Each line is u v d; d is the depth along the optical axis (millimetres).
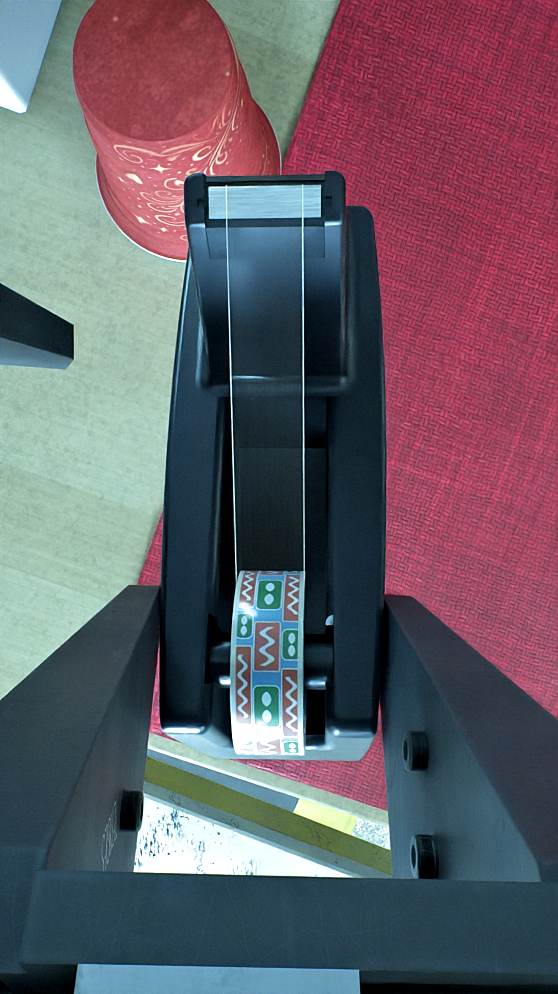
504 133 364
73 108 359
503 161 365
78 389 371
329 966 67
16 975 71
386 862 477
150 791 441
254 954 68
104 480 376
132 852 141
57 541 378
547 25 360
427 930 70
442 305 371
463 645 141
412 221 367
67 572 379
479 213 367
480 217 368
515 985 72
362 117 362
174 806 437
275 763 389
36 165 361
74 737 99
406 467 378
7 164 360
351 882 72
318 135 362
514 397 376
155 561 378
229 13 357
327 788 392
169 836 438
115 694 113
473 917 70
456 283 370
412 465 378
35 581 379
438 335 372
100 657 127
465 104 362
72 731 101
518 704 117
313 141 362
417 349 372
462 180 366
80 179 362
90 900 69
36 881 70
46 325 147
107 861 113
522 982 71
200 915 69
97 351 370
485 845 94
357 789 392
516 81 362
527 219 368
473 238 368
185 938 68
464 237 368
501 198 367
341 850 468
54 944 67
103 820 108
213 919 69
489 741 104
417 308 371
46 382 370
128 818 124
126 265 366
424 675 129
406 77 360
